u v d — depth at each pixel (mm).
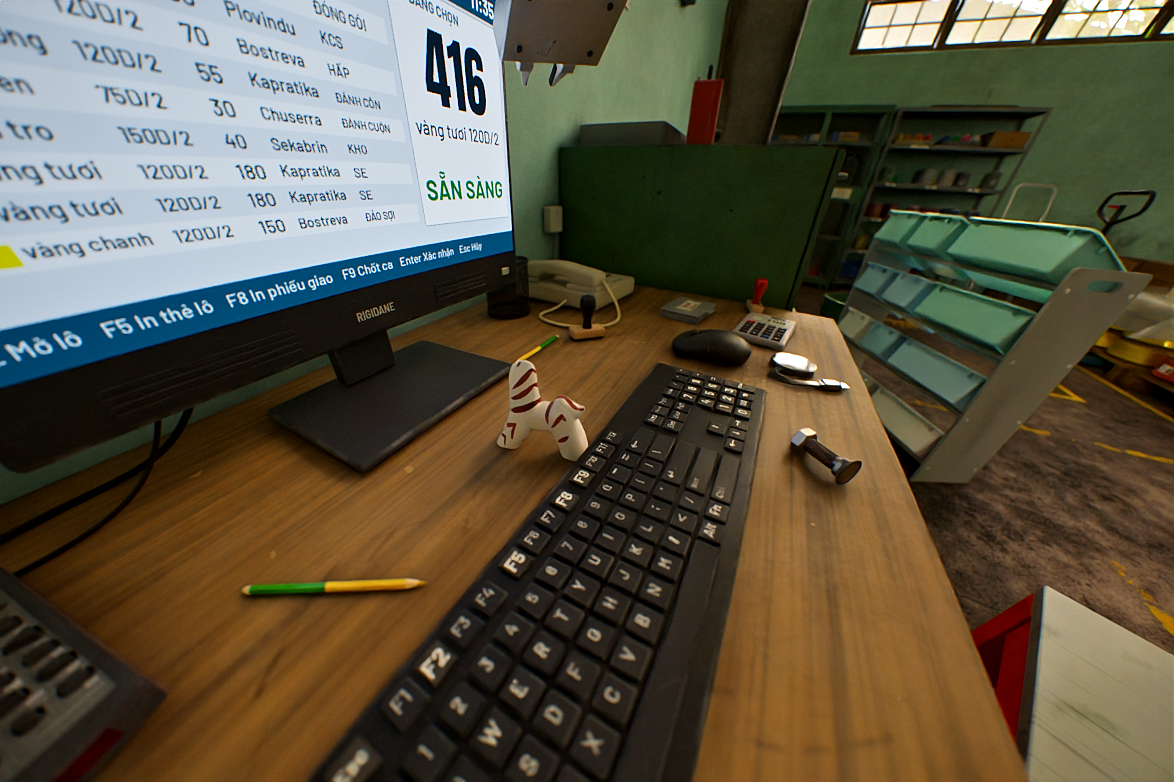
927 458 1232
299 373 423
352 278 300
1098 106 2712
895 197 3716
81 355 171
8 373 150
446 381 386
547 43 297
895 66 3209
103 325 175
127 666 135
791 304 712
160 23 161
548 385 408
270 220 233
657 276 818
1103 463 1388
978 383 1070
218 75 187
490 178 413
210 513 236
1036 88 2839
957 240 1128
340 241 281
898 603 192
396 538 228
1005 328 979
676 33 1201
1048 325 908
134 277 181
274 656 163
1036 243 904
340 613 184
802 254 656
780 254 674
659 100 1235
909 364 1316
